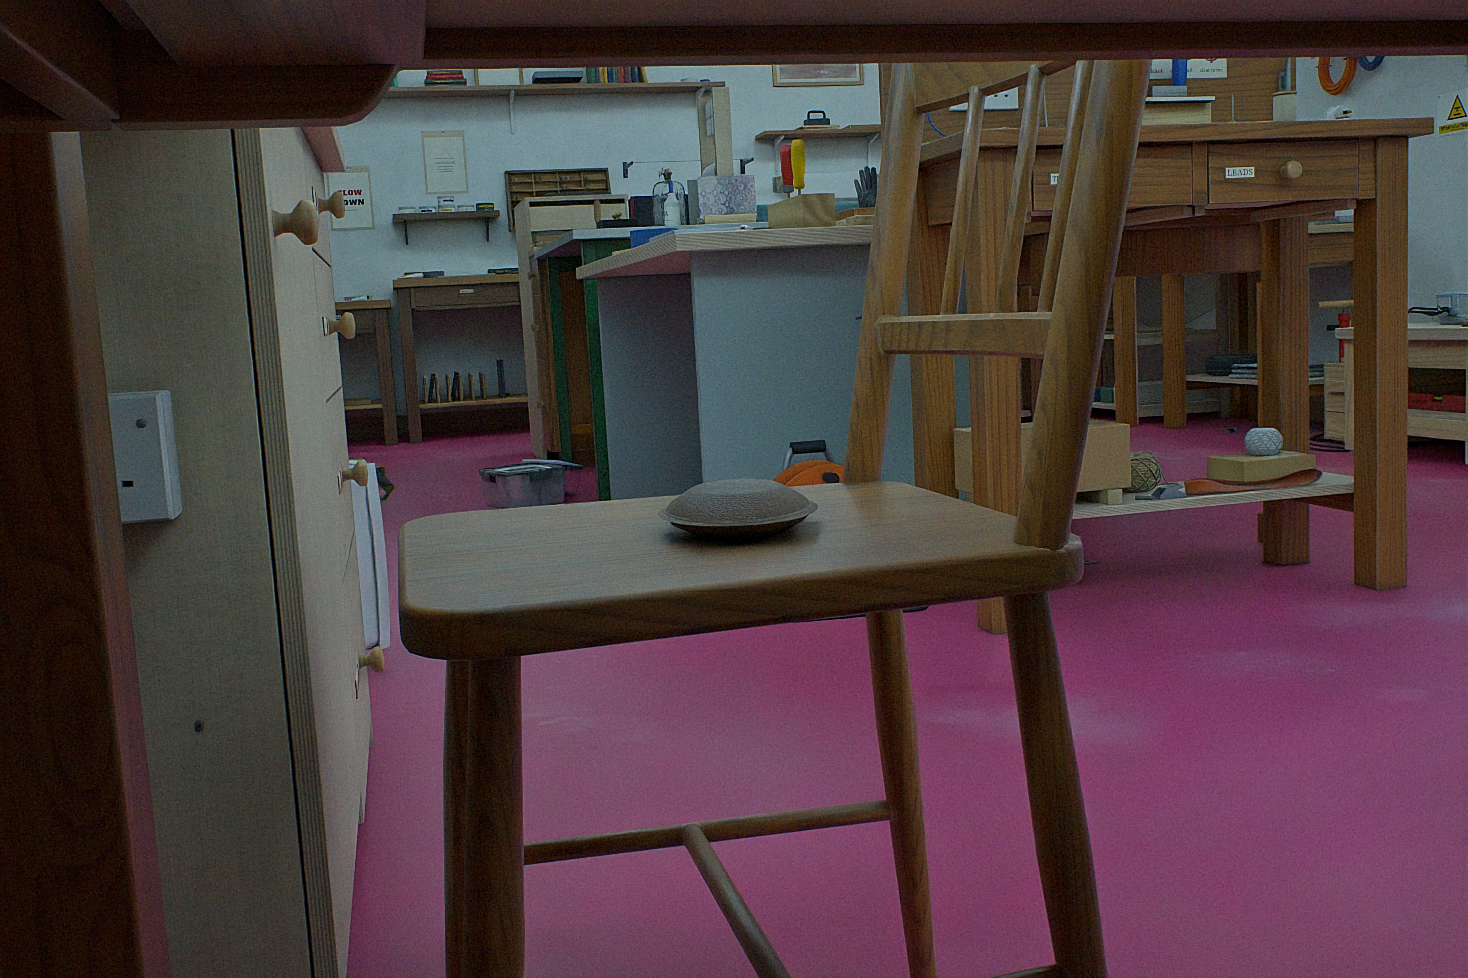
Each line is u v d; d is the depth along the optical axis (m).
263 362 0.985
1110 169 0.784
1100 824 1.560
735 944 1.314
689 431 4.344
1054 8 0.575
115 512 0.641
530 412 6.325
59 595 0.596
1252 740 1.818
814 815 1.155
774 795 1.711
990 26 0.601
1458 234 4.947
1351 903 1.328
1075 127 0.883
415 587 0.790
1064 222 0.888
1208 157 2.473
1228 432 5.589
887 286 1.126
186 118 0.530
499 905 0.755
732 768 1.821
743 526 0.863
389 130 7.671
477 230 7.838
